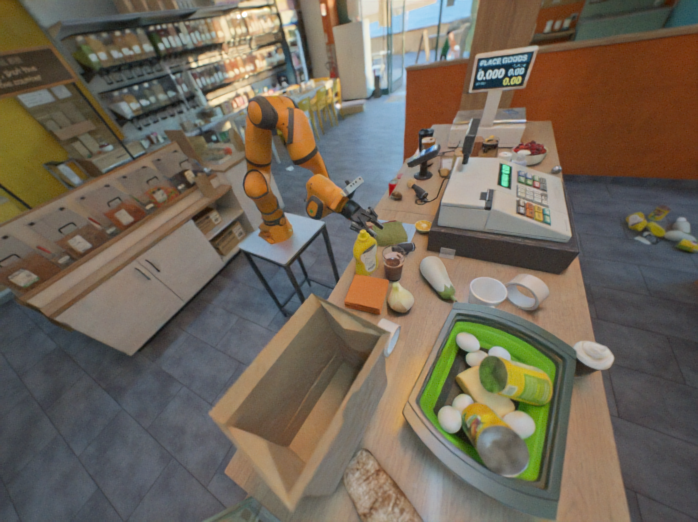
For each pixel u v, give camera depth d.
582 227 2.029
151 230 1.847
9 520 1.299
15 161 2.887
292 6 5.280
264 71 5.149
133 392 1.694
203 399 1.573
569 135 2.244
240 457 0.556
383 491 0.457
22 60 1.348
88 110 3.302
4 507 1.345
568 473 0.449
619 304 1.533
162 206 1.881
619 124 2.055
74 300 1.450
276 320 1.911
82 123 3.223
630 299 1.543
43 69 1.417
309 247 2.477
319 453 0.286
